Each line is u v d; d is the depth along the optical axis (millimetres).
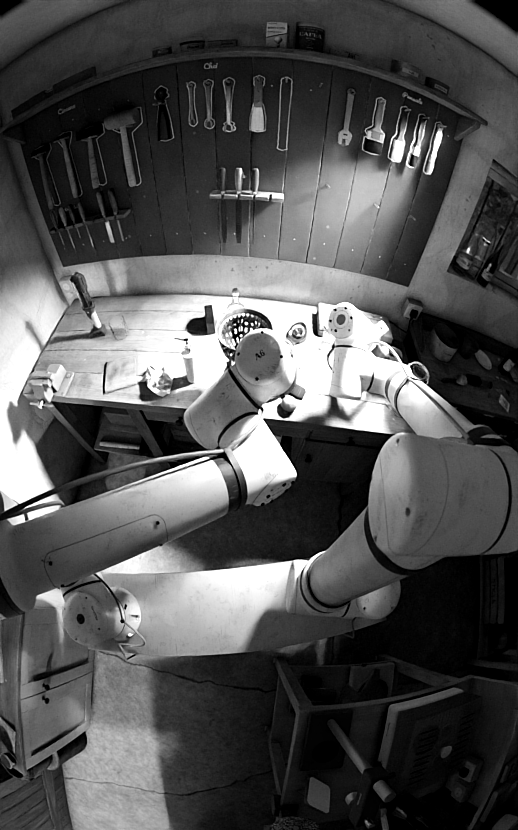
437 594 1510
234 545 1691
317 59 355
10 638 671
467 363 1212
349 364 757
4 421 1057
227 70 452
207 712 1223
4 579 230
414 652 1348
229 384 542
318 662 1372
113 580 947
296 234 1005
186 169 794
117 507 352
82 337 1250
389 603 681
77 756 926
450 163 562
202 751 1087
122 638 814
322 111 556
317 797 420
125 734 1092
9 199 714
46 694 754
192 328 1257
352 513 1781
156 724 1156
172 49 372
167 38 326
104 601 720
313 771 523
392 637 1411
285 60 405
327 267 1155
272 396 627
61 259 1123
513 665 815
